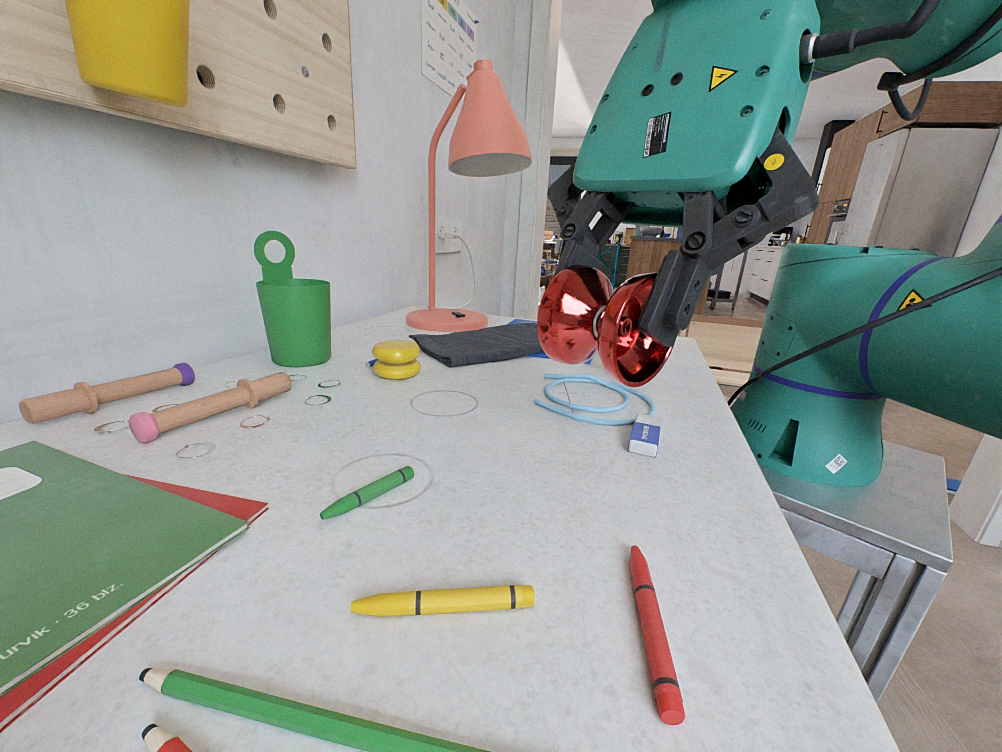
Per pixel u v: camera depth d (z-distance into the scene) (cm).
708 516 26.9
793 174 17.7
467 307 129.6
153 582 18.7
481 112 57.8
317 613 18.6
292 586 20.0
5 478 25.1
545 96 135.4
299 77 52.7
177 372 41.4
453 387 46.5
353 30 66.0
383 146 78.0
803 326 51.3
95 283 39.4
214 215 49.5
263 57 47.6
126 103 35.9
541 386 48.4
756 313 589.1
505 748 14.1
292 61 51.3
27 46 29.6
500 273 155.2
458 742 14.2
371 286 81.2
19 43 29.2
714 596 20.8
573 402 44.3
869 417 51.7
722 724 15.2
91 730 13.8
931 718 82.3
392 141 80.4
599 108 23.7
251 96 47.0
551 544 23.7
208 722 14.3
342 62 59.2
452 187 107.5
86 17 29.0
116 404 37.6
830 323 47.8
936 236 345.9
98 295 39.7
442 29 90.9
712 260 19.8
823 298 49.0
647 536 24.8
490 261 143.0
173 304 46.6
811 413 52.6
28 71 29.9
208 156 47.7
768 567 22.9
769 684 16.7
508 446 34.4
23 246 34.2
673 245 439.9
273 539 22.8
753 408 58.3
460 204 113.6
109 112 35.9
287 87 51.3
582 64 442.5
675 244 439.1
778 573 22.5
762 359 57.7
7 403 34.7
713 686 16.5
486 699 15.6
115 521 22.2
